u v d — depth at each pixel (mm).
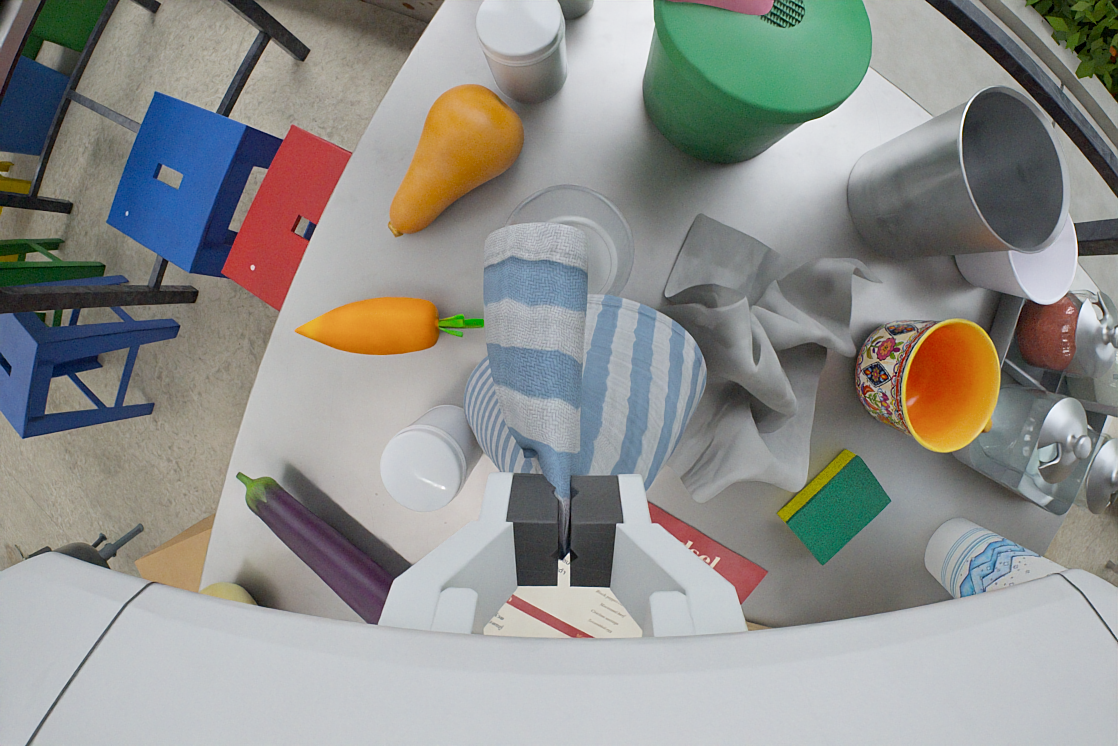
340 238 360
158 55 1023
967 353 299
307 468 389
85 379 1181
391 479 303
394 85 340
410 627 64
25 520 1291
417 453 299
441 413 348
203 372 1159
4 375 715
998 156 251
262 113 1052
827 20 204
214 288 1124
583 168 347
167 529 1242
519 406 101
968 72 968
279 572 407
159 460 1206
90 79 1032
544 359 98
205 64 1030
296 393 379
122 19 1000
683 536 385
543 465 100
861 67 211
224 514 400
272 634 52
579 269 102
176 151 638
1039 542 380
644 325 238
